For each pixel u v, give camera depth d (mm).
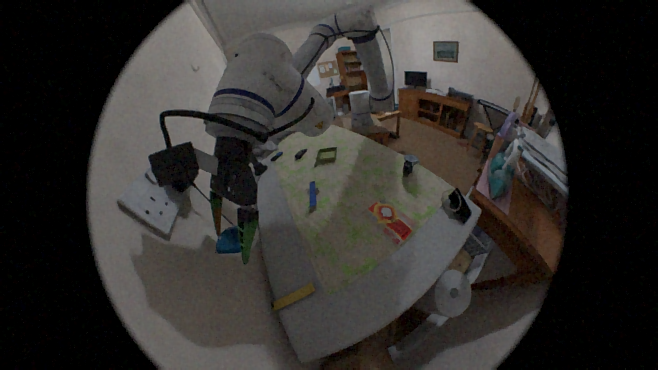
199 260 134
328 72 2603
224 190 135
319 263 255
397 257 223
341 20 226
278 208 394
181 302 67
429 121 1949
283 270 260
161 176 58
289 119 207
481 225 259
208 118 77
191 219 156
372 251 246
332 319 175
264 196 453
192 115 66
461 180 1030
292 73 141
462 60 755
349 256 251
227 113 101
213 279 140
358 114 881
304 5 805
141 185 67
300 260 269
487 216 231
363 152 486
